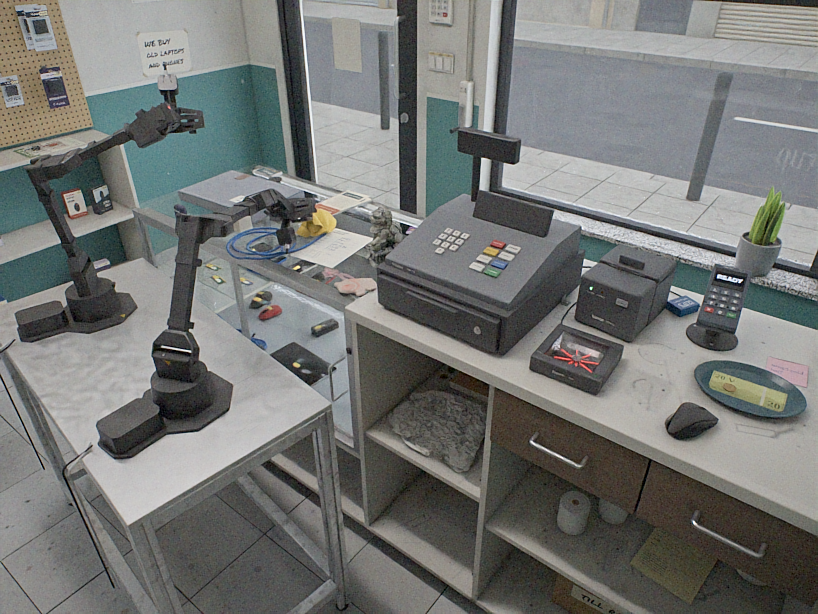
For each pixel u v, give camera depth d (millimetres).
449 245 1432
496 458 1460
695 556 1467
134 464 1243
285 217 1698
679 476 1087
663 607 1368
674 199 4498
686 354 1321
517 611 1703
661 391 1217
